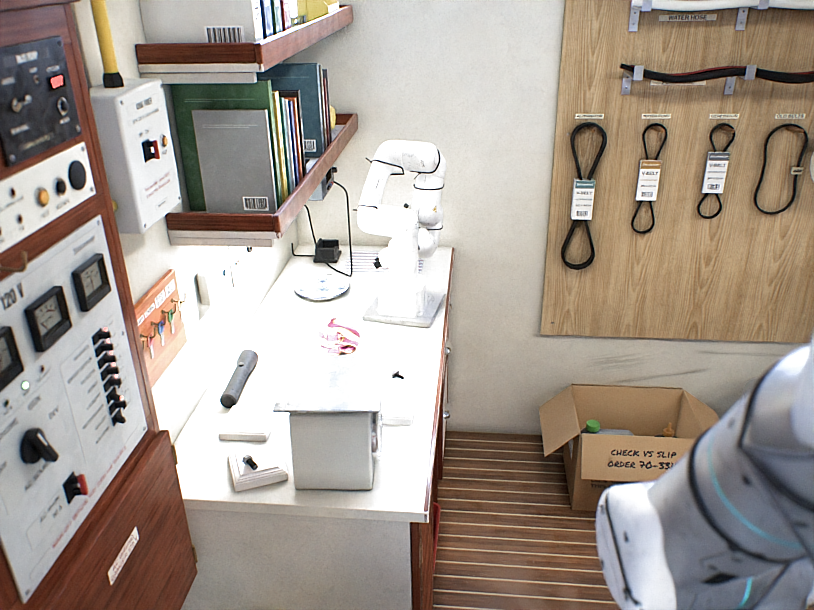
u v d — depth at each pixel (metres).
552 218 2.359
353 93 2.260
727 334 2.478
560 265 2.429
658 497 0.597
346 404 1.269
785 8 1.950
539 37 2.129
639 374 2.602
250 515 1.349
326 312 2.020
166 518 1.178
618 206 2.317
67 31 0.891
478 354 2.635
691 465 0.532
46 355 0.860
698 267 2.381
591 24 2.085
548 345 2.588
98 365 0.979
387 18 2.151
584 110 2.195
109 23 1.195
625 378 2.615
